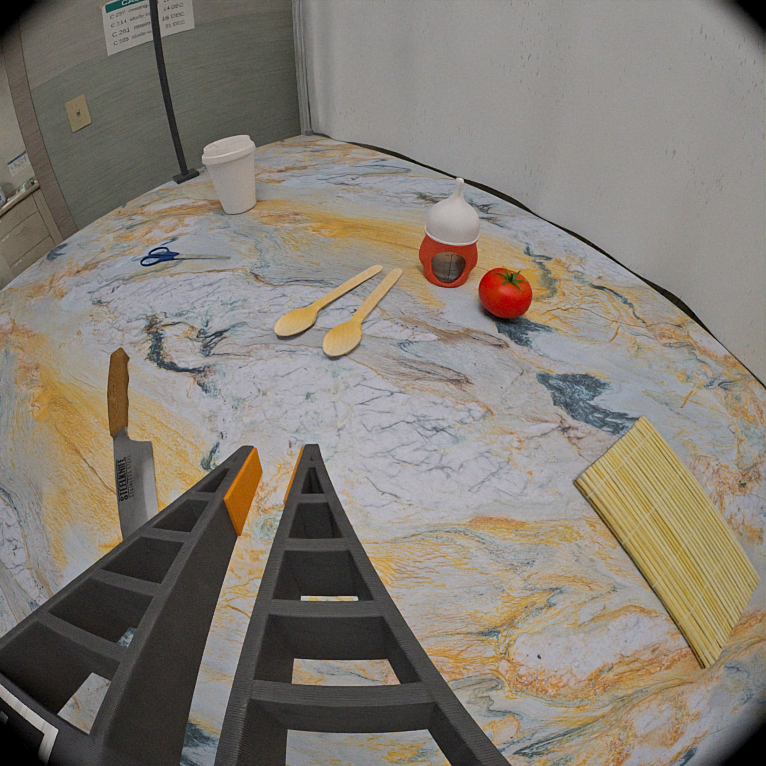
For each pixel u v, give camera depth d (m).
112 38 0.430
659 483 0.236
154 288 0.404
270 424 0.285
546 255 0.450
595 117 0.346
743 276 0.290
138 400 0.296
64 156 0.594
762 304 0.274
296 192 0.564
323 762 0.125
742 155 0.208
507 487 0.253
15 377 0.309
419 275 0.407
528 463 0.265
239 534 0.079
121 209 0.611
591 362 0.331
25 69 0.274
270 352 0.333
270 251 0.442
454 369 0.322
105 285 0.419
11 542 0.181
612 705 0.135
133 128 0.719
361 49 0.554
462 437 0.280
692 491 0.228
